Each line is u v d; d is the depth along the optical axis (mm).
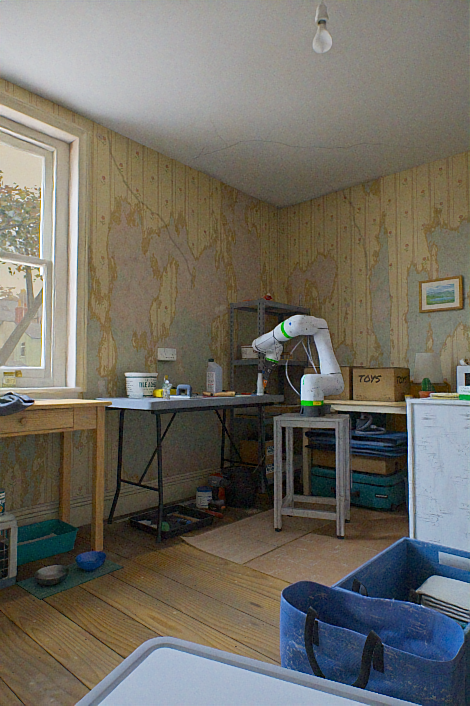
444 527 1702
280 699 414
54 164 2815
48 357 2751
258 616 1691
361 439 3305
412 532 1775
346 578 1395
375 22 2092
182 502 3247
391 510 3045
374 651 975
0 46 2240
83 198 2808
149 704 408
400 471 3222
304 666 1091
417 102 2699
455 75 2458
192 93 2611
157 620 1664
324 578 2004
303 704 408
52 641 1531
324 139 3116
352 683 1005
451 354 3294
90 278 2841
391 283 3616
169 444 3272
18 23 2095
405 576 1727
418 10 2024
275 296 4299
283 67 2394
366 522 2782
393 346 3587
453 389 3276
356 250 3833
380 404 3050
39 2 1978
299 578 2004
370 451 3085
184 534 2581
